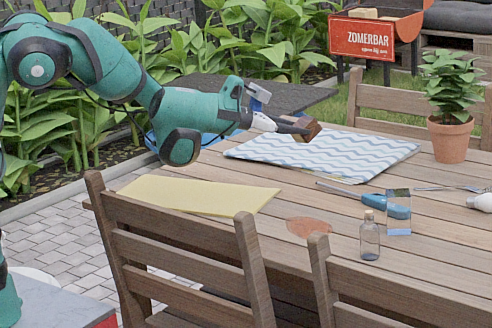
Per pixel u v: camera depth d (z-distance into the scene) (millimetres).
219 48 5068
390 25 5335
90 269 3507
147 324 2195
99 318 1954
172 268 1944
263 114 1998
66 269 3521
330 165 2268
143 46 4766
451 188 2105
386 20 5369
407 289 1492
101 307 1991
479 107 2433
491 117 2412
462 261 1751
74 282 3411
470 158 2282
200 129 1919
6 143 4348
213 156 2437
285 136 2523
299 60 5809
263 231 1955
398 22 5347
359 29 5491
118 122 4768
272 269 1905
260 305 1780
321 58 5581
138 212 1928
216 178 2279
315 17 5824
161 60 4972
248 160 2387
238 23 5349
